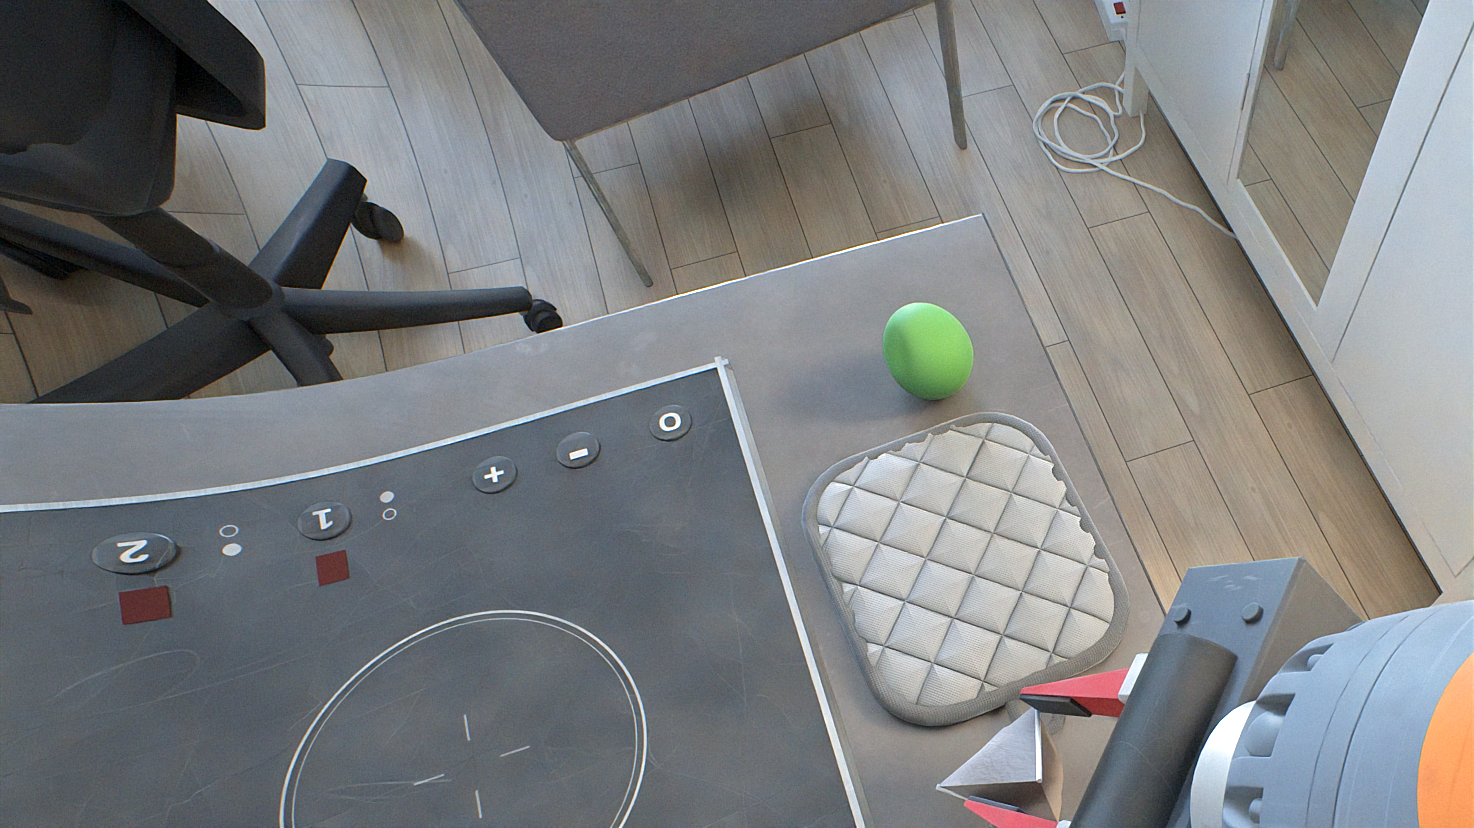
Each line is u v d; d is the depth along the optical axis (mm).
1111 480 1486
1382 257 1170
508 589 405
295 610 400
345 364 1541
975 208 1690
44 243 1453
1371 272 1204
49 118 1012
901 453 428
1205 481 1488
